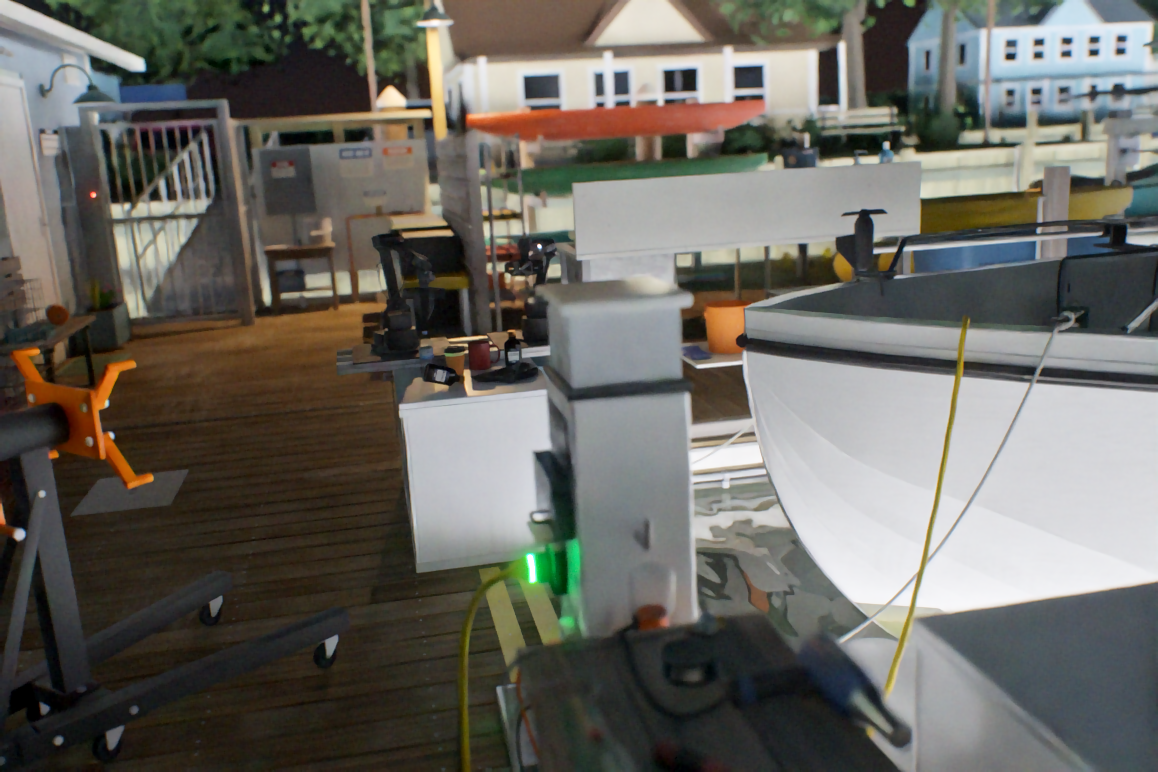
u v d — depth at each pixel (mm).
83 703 2522
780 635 1663
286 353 7702
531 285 10488
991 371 2836
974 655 1607
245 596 3457
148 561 3812
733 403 5564
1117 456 2863
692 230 4829
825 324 3078
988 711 1563
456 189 7786
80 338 8129
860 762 1320
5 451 2386
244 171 9769
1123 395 2759
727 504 5127
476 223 7114
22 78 7579
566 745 1394
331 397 6226
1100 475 2906
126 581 3640
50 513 2499
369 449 5088
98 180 8606
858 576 3467
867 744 1357
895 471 3107
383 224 10052
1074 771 1354
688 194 4788
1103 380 2734
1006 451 2962
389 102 10153
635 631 1705
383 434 5345
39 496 2468
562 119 9461
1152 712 1429
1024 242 5304
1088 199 6921
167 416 5986
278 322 9177
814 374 3129
